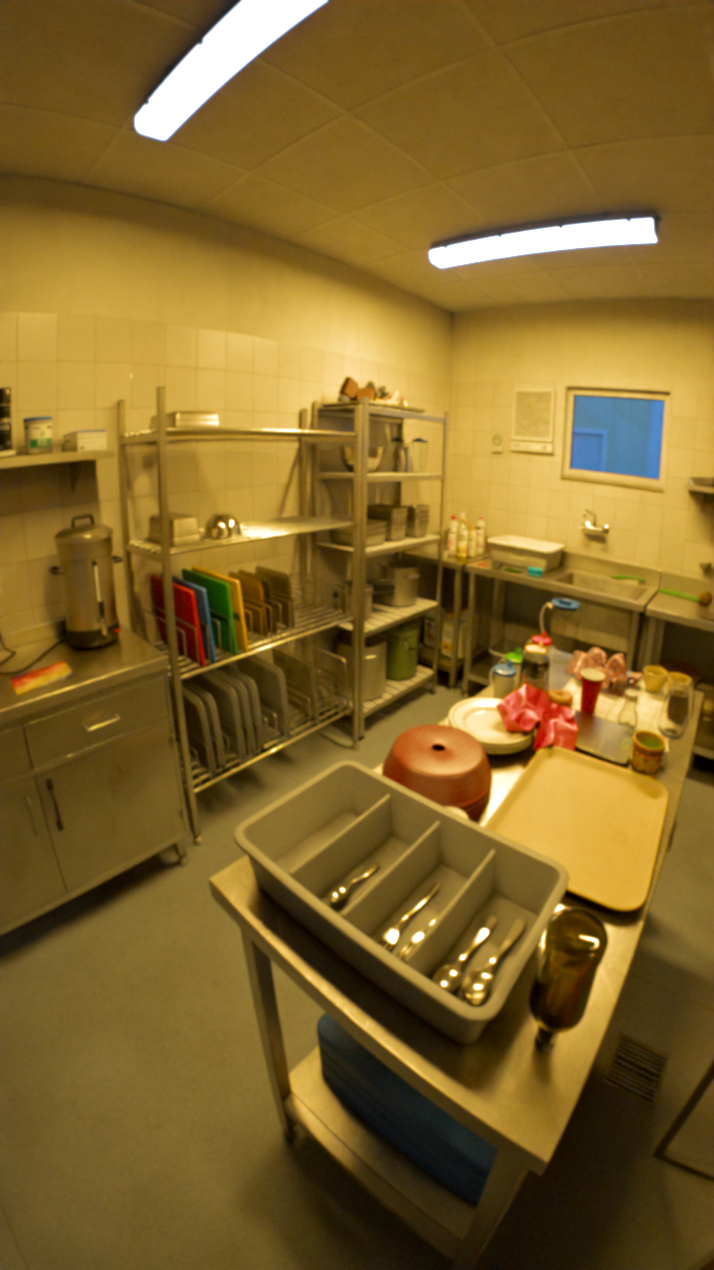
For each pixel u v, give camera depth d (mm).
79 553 1666
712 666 3072
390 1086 889
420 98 1268
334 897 803
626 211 1821
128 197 1725
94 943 1554
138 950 1573
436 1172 832
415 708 3563
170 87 1014
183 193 1803
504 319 3594
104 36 803
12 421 1590
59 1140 881
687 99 1016
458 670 3817
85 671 1598
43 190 1420
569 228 1993
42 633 1832
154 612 2273
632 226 1813
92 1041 1203
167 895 1846
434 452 3996
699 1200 804
